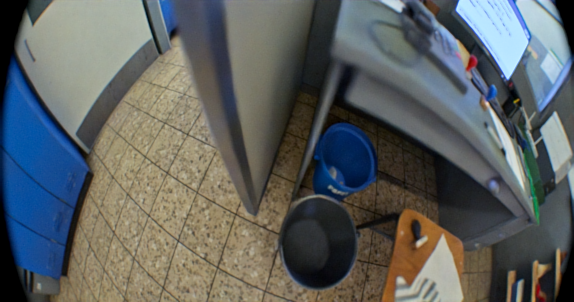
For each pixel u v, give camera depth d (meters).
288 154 0.971
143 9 0.821
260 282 0.666
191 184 0.816
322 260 0.735
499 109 0.307
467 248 0.641
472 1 0.243
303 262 0.723
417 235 0.367
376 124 1.168
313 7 0.712
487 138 0.182
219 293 0.610
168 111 1.000
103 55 0.630
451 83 0.226
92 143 0.738
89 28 0.398
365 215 0.864
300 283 0.468
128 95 1.027
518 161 0.225
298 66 0.832
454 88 0.220
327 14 0.749
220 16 0.149
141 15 0.833
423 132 0.260
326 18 0.768
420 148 1.141
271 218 0.806
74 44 0.315
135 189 0.730
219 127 0.271
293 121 1.078
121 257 0.536
